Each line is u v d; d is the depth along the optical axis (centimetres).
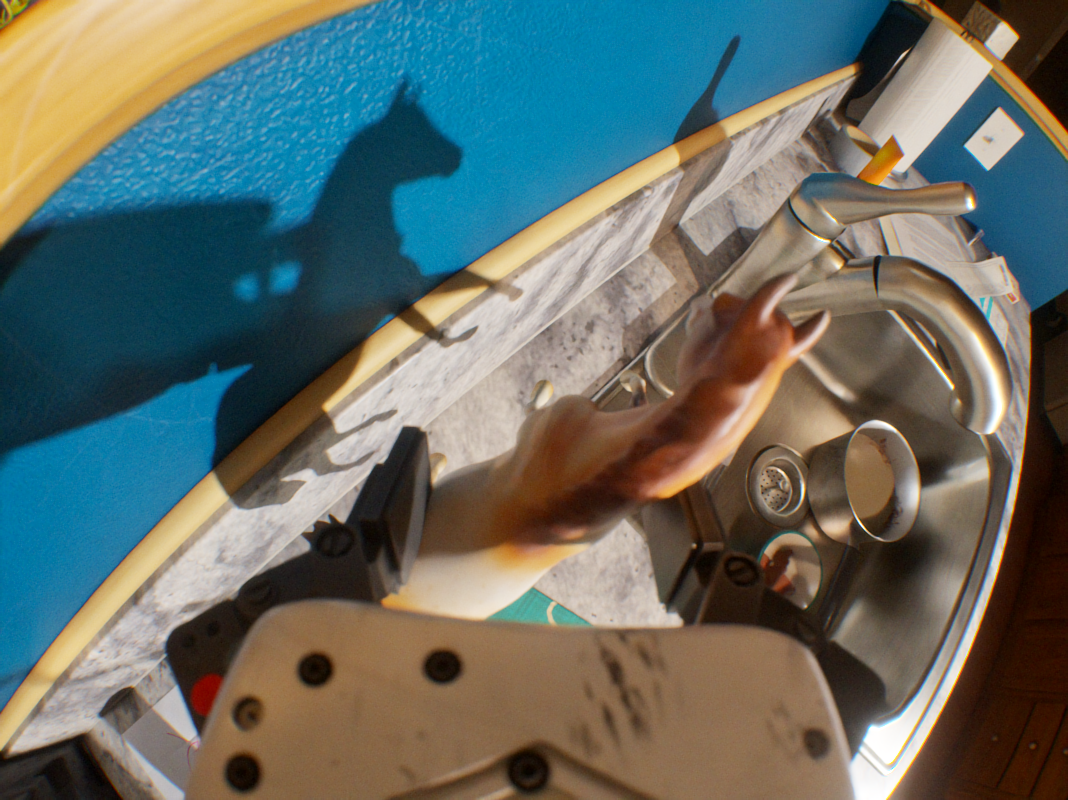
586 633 5.8
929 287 19.1
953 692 99.0
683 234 40.3
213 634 6.5
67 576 12.1
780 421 52.5
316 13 6.7
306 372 19.2
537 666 5.2
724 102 29.0
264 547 24.6
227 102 7.5
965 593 28.6
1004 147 37.8
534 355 34.0
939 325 19.4
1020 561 121.1
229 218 10.3
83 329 8.1
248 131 8.6
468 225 20.2
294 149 10.3
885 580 41.3
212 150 8.2
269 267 13.0
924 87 37.1
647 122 23.9
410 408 27.0
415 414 28.4
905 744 23.0
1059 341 151.0
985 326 17.3
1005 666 90.9
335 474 25.5
